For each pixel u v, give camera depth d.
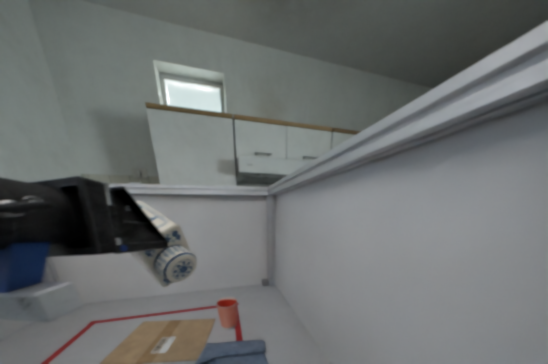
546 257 0.148
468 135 0.189
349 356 0.418
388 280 0.298
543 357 0.154
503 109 0.156
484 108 0.152
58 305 0.138
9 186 0.130
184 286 0.954
